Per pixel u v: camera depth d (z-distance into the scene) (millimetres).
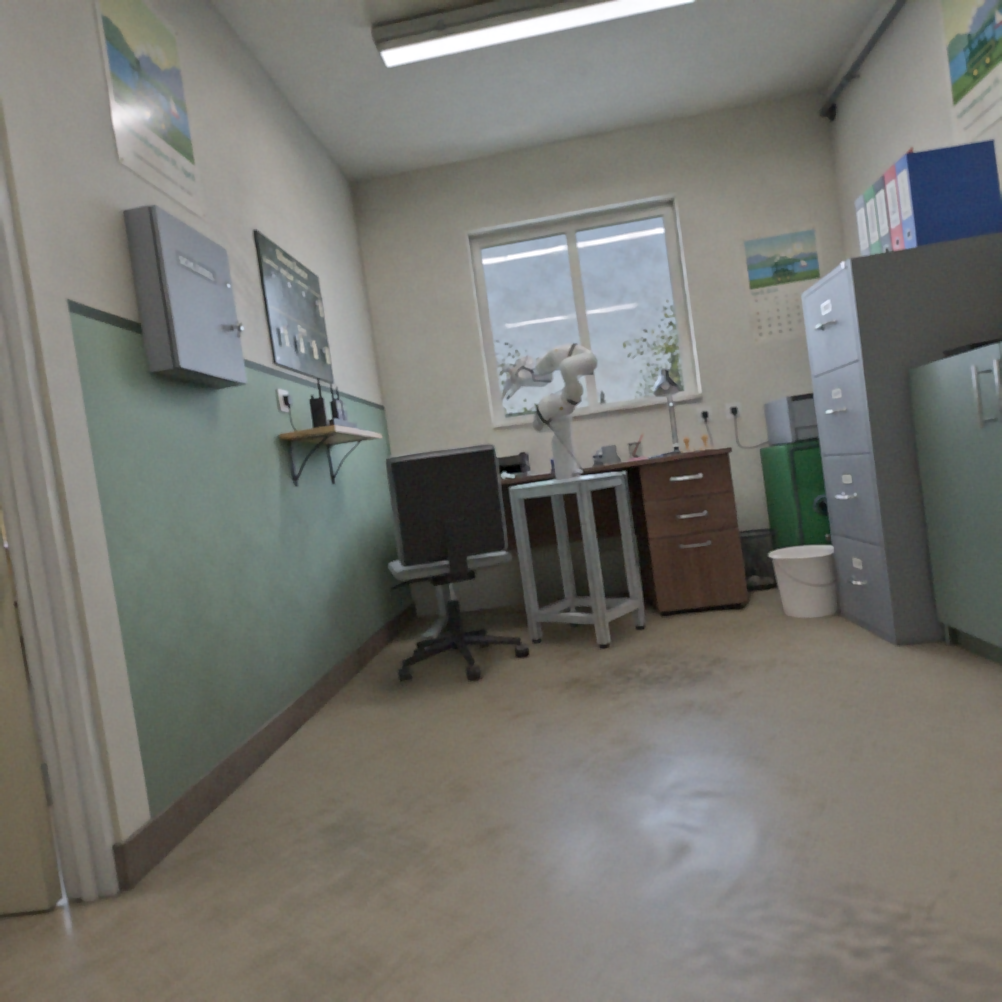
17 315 1362
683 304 3905
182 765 1662
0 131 1379
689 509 3103
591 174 3803
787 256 3707
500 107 3373
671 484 3106
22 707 1372
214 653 1868
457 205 3892
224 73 2439
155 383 1766
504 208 3864
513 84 3192
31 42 1483
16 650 1377
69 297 1493
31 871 1369
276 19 2552
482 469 2571
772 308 3729
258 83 2745
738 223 3731
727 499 3082
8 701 1356
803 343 3726
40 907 1371
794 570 2785
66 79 1581
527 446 3917
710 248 3754
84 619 1412
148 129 1892
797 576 2782
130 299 1710
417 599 4032
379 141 3535
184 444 1861
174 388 1850
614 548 3892
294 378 2699
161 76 1999
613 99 3447
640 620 2968
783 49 3216
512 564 3960
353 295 3678
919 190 2240
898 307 2230
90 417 1507
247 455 2217
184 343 1758
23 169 1409
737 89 3519
